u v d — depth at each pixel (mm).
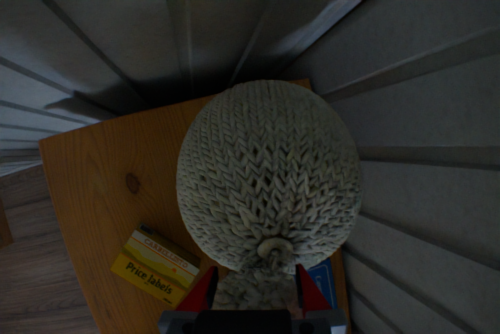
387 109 299
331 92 426
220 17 272
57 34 208
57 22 189
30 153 827
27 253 1212
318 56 423
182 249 429
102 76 355
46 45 218
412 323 322
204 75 499
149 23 246
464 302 229
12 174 1173
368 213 407
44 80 305
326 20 335
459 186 221
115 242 421
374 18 272
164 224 431
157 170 423
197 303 152
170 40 302
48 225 1224
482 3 148
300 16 309
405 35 238
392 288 362
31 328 1237
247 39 378
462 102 197
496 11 140
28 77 270
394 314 365
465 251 230
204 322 97
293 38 389
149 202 425
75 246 410
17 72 246
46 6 163
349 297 518
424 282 290
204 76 506
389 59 271
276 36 368
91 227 413
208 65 441
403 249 324
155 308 439
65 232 406
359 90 355
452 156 230
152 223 428
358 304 482
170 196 429
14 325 1218
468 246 226
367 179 377
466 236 220
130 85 447
